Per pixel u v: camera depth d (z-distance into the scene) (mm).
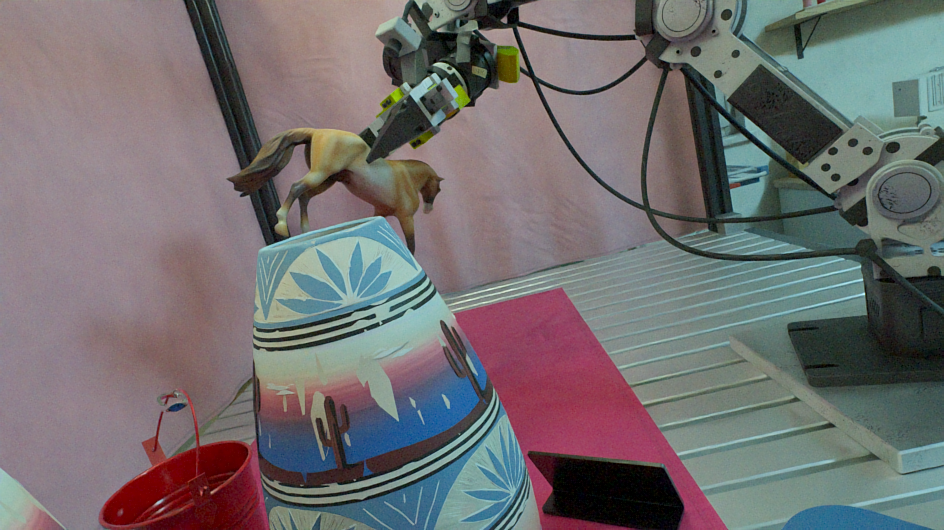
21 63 629
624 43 1099
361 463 241
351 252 254
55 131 657
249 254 1082
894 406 413
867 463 388
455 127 1142
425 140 606
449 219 1175
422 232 1192
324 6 1090
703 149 1094
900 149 426
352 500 241
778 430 449
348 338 245
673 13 477
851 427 412
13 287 536
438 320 272
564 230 1186
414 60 600
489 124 1139
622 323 775
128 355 687
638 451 468
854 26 2106
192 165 937
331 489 243
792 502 370
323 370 244
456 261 1192
